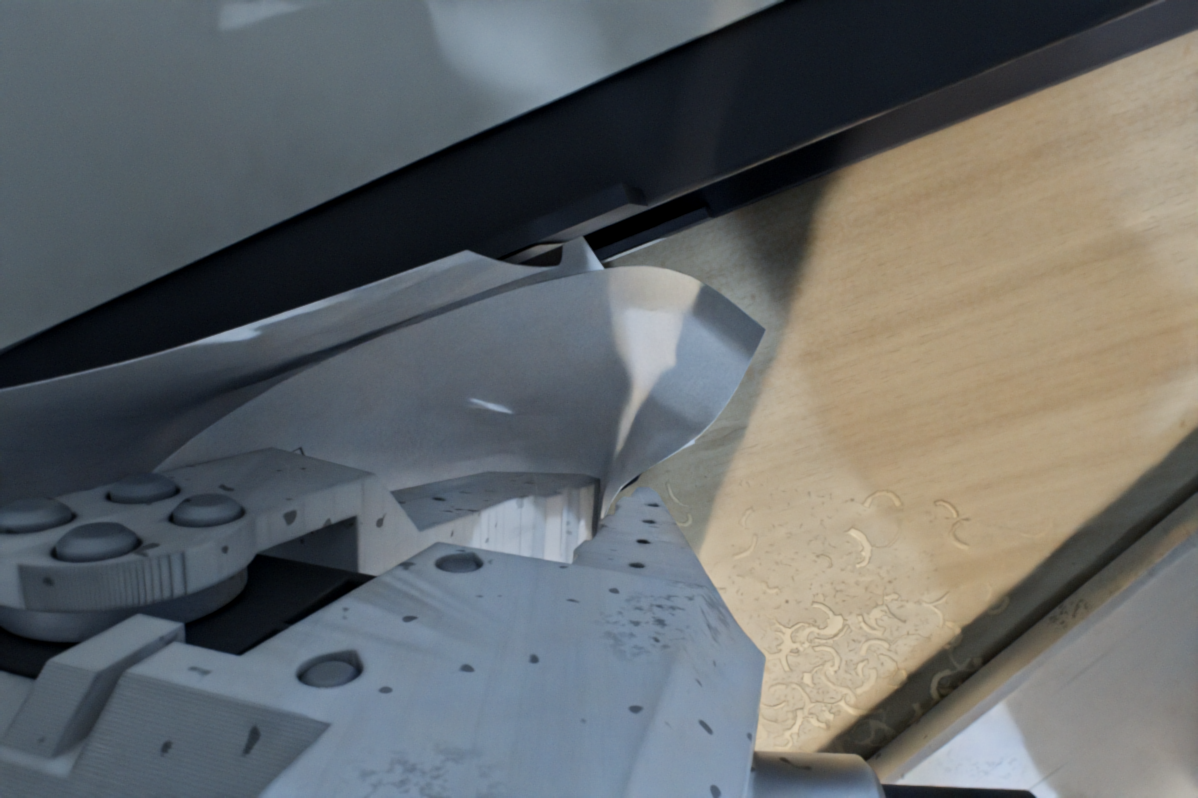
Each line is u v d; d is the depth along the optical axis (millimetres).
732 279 161
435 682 54
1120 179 142
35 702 53
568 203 87
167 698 51
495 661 57
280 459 91
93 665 55
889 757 170
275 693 51
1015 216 147
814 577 172
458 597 67
